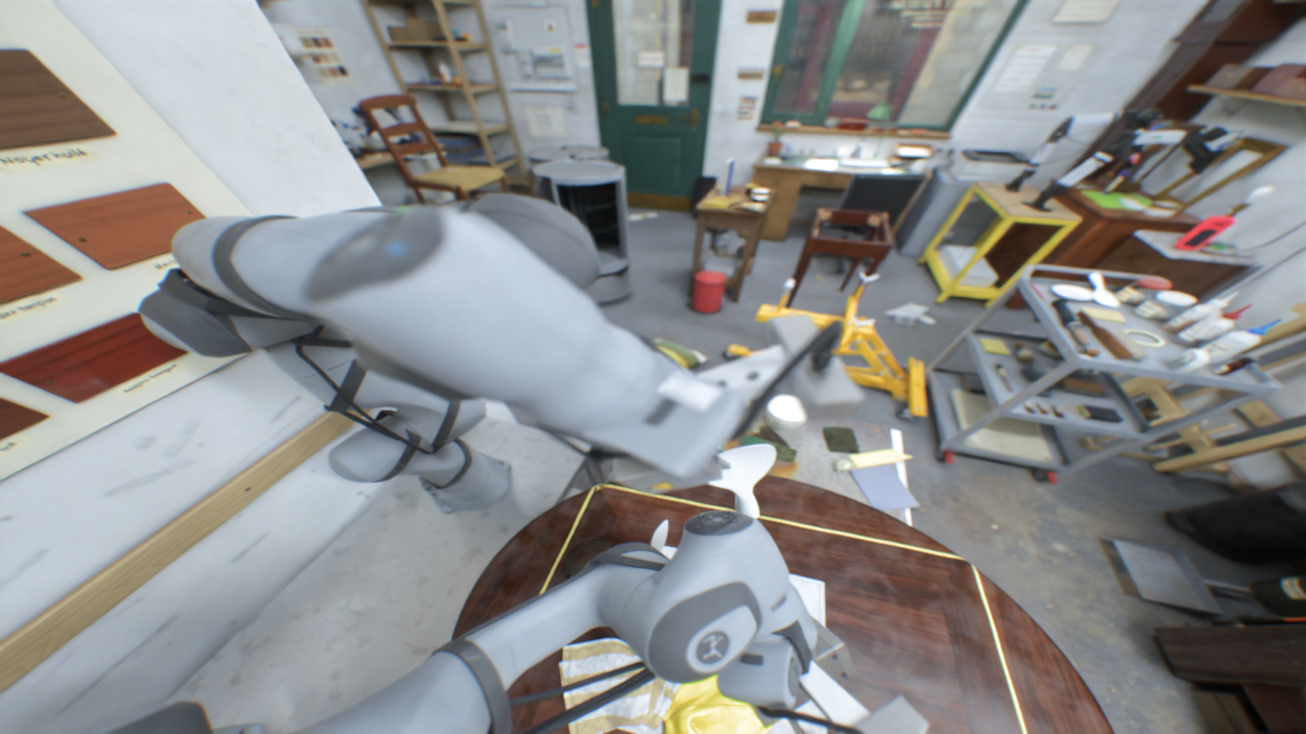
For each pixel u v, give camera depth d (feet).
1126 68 8.243
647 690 1.759
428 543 2.718
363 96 10.670
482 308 0.473
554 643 1.215
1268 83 5.983
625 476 0.840
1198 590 4.251
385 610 2.398
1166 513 5.009
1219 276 5.982
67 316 1.527
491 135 13.451
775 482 2.726
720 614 1.053
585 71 11.079
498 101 12.442
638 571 1.266
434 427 2.145
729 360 7.430
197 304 1.250
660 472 0.807
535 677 1.892
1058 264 7.734
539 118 12.515
